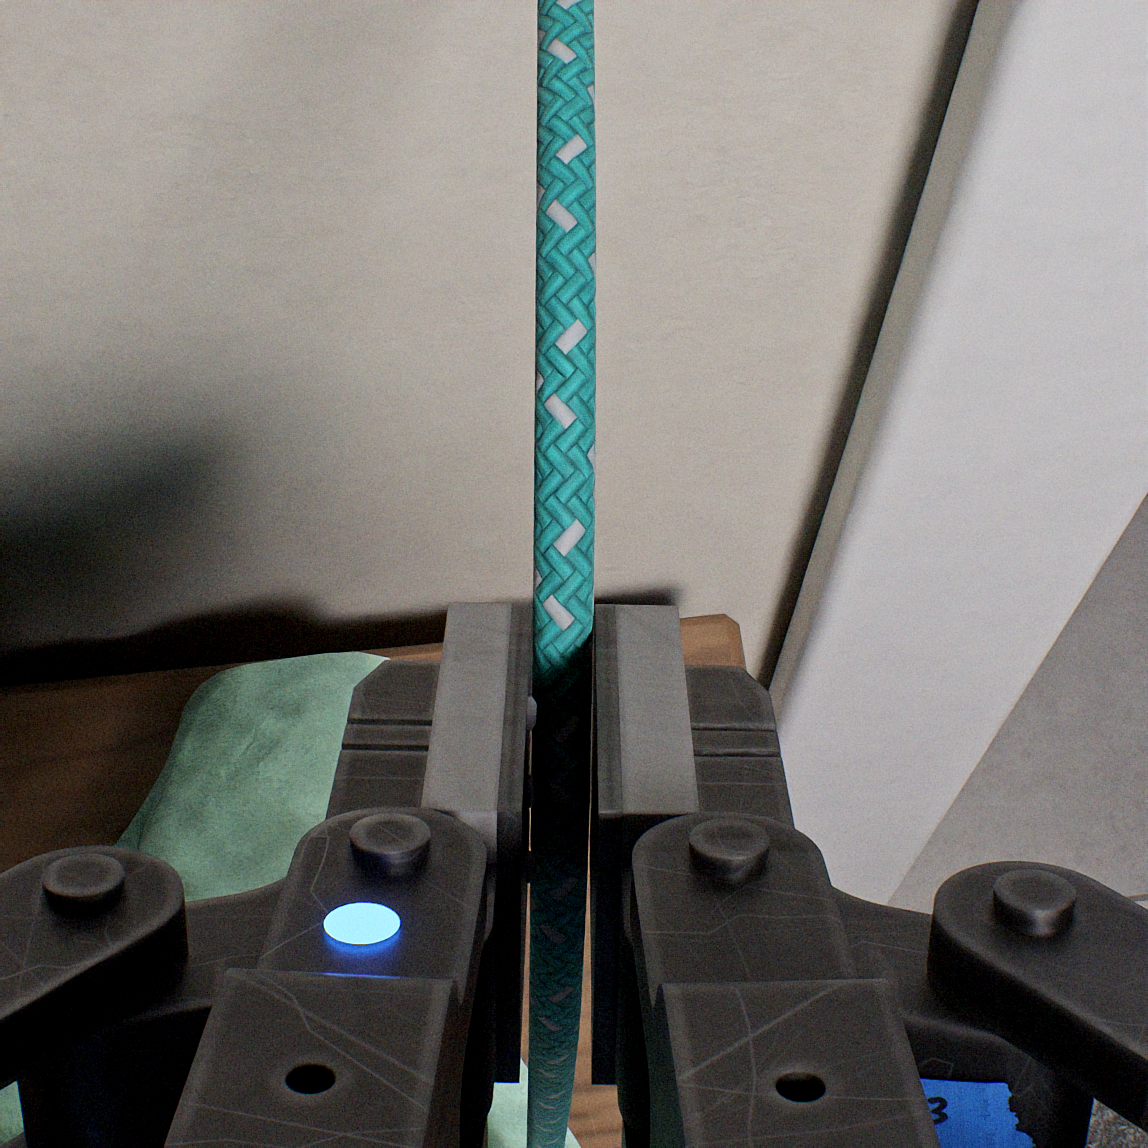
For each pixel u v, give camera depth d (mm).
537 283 163
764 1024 105
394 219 286
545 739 166
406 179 277
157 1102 124
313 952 120
